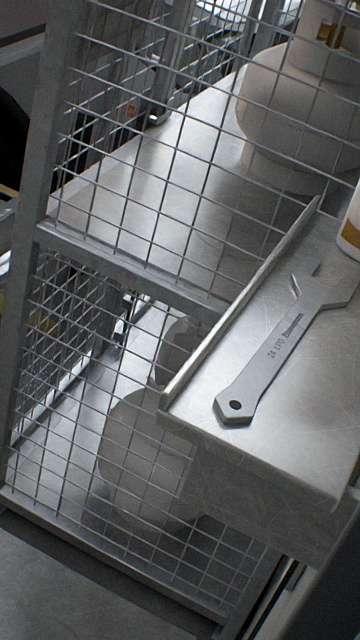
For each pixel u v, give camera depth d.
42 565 1.509
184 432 0.553
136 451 1.503
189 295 1.188
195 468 0.602
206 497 0.612
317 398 0.600
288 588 0.820
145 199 1.356
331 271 0.739
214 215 1.367
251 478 0.583
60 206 1.281
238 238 1.329
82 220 1.265
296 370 0.619
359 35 1.476
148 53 1.579
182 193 1.399
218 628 1.560
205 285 1.207
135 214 1.313
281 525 0.594
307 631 0.480
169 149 1.515
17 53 1.512
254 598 1.448
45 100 1.120
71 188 1.340
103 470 1.575
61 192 1.205
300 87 1.367
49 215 1.255
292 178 1.480
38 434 1.756
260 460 0.540
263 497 0.588
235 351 0.620
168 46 1.520
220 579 1.569
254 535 0.611
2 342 1.392
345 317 0.688
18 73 2.539
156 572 1.555
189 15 1.509
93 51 1.258
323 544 0.586
